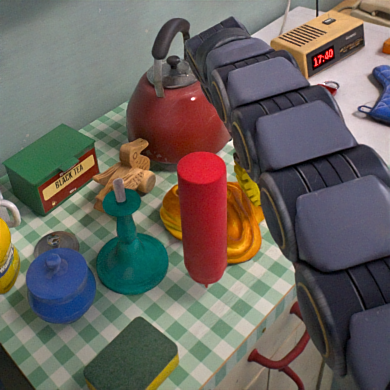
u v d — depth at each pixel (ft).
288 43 3.430
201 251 1.830
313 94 0.982
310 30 3.543
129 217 2.044
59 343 1.953
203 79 1.502
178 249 2.269
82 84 3.084
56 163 2.533
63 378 1.829
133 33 3.230
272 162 0.890
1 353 2.467
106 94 3.255
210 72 1.285
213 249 1.823
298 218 0.803
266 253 2.178
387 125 2.884
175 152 2.625
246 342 1.868
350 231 0.761
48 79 2.892
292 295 2.046
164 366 1.722
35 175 2.476
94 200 2.617
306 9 4.352
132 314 2.020
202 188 1.655
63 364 1.876
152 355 1.753
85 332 1.979
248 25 4.093
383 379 0.643
